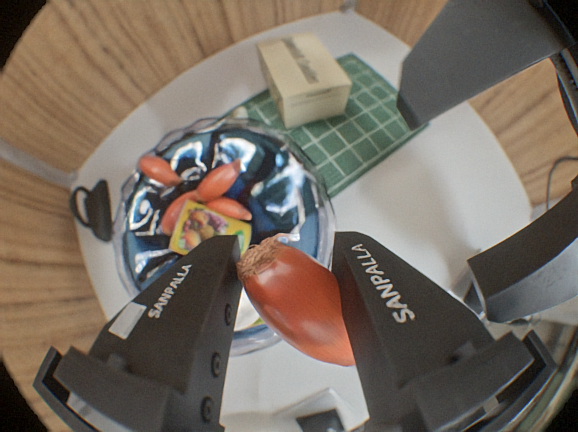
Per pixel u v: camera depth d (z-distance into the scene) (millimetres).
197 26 355
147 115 440
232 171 302
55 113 223
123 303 351
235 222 295
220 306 60
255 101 434
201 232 257
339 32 495
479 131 431
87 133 363
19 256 137
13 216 138
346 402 314
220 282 63
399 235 379
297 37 356
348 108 429
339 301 82
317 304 75
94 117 349
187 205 262
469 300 333
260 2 380
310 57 341
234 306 77
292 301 73
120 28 211
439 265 367
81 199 399
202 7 308
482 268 52
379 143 413
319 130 418
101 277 361
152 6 220
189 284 61
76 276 310
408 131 420
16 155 145
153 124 433
